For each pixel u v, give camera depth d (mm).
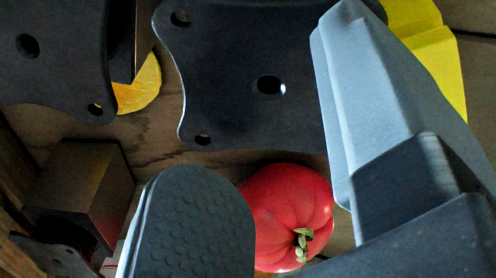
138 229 95
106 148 287
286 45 100
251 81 110
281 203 250
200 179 114
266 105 117
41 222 248
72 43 106
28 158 323
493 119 232
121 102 255
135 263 86
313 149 129
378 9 87
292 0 91
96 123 132
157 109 267
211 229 107
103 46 107
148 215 96
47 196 255
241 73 109
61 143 296
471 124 239
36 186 263
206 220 107
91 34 103
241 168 305
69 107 127
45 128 297
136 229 95
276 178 257
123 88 244
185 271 93
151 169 321
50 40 105
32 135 306
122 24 129
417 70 55
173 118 272
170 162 310
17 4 96
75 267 249
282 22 94
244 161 299
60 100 125
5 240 285
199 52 105
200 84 113
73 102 125
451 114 54
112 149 286
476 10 176
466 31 190
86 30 102
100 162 277
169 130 282
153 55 224
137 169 323
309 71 105
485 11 175
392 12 162
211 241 104
